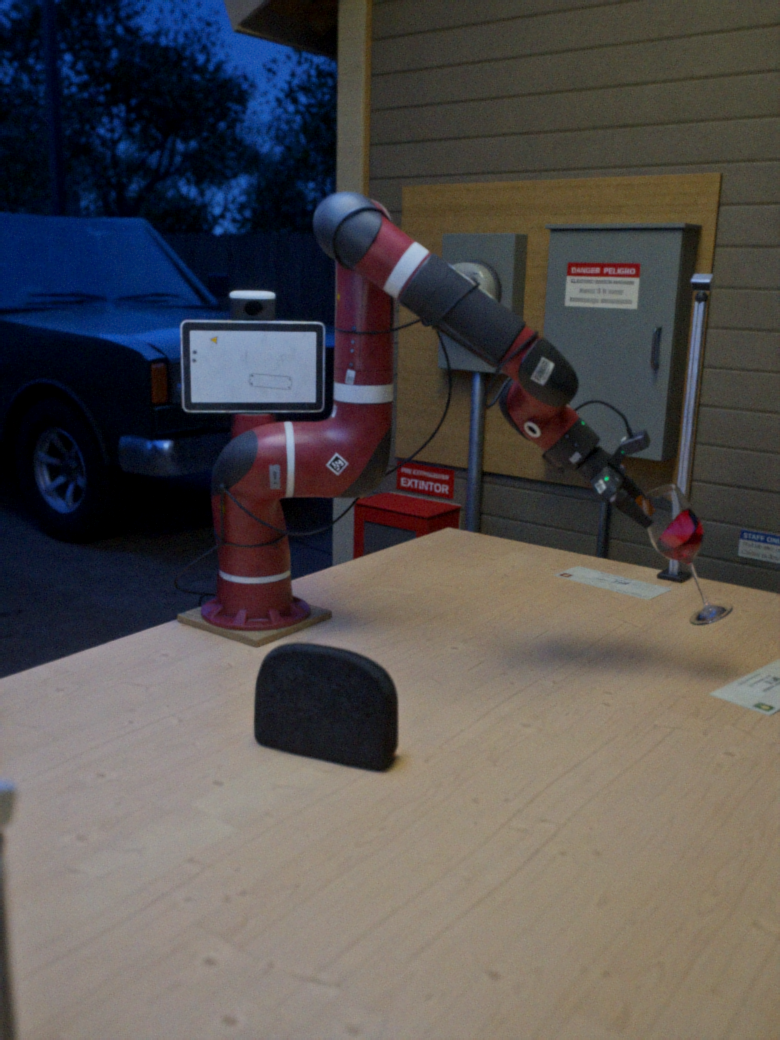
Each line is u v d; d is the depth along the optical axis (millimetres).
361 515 3059
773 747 1455
